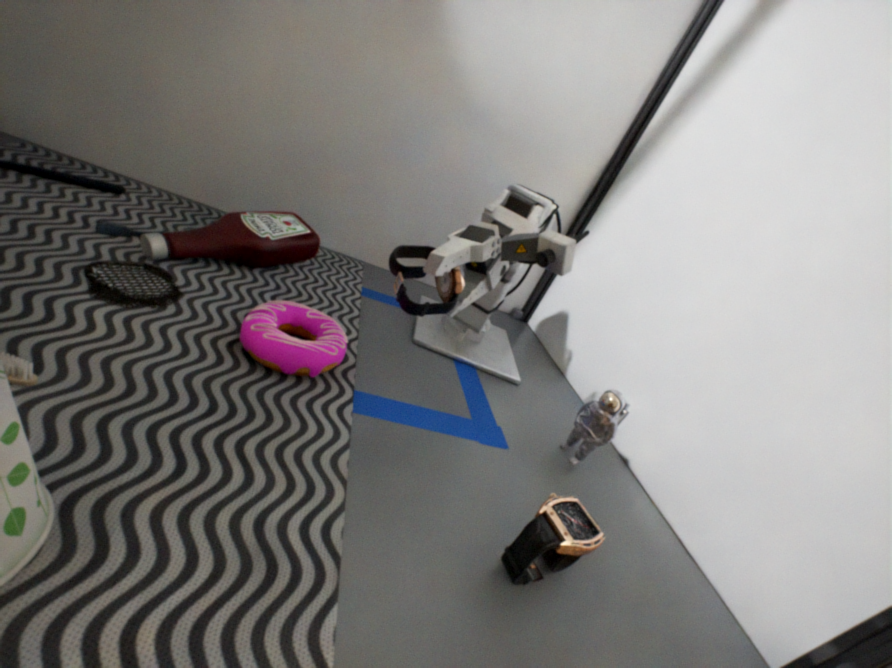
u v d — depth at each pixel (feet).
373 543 0.852
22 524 0.563
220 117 1.850
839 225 1.162
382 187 2.119
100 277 1.174
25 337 0.914
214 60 1.737
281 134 1.922
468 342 1.901
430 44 1.818
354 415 1.168
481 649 0.761
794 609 1.011
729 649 1.019
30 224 1.279
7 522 0.535
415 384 1.447
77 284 1.136
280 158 1.976
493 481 1.181
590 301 2.113
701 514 1.285
